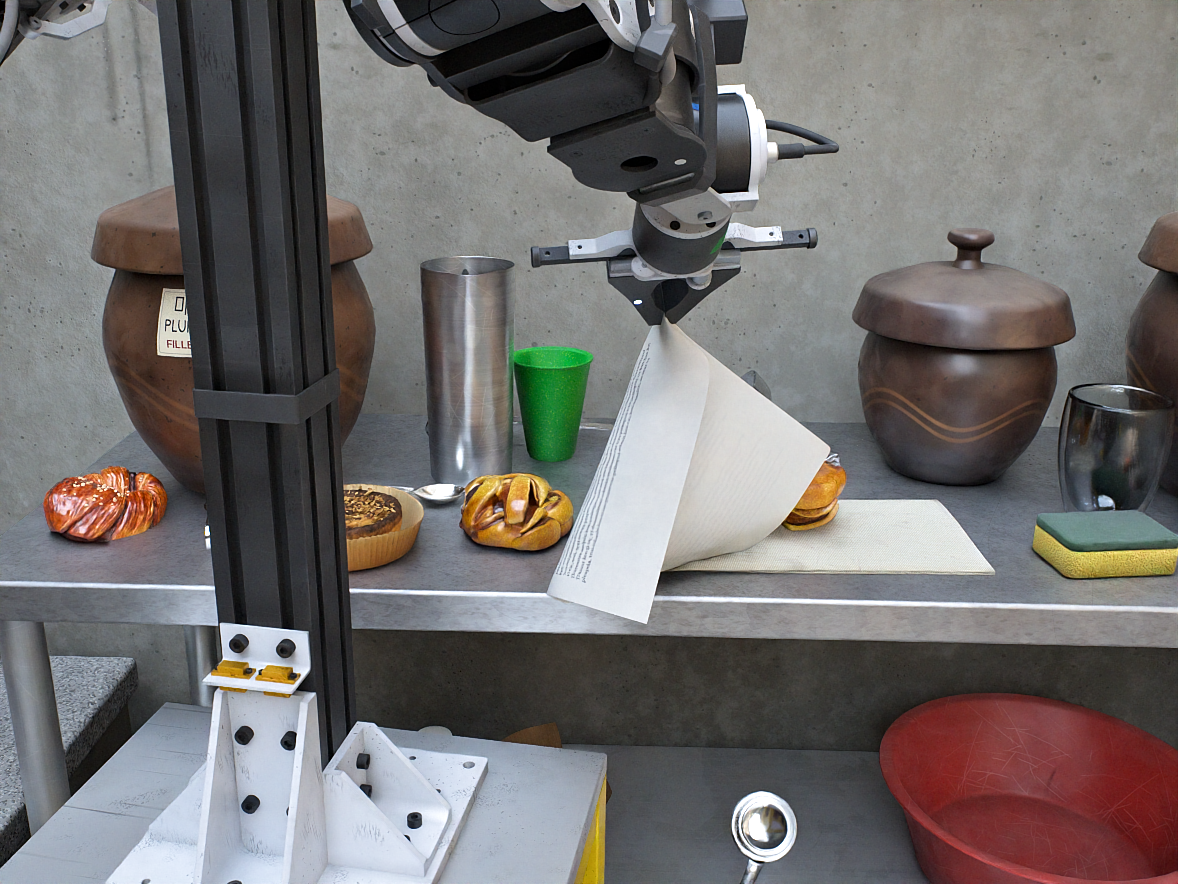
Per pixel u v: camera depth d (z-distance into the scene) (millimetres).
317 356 668
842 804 1332
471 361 1060
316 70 639
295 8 608
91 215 1319
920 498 1095
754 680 1487
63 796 1006
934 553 965
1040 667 1470
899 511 1054
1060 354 1340
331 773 719
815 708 1498
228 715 710
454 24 430
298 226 630
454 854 767
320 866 728
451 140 1281
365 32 437
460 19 427
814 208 1294
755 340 1344
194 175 614
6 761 1223
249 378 643
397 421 1303
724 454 898
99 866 752
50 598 905
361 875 731
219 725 699
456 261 1113
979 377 1053
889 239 1303
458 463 1095
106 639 1494
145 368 997
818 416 1372
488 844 777
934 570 934
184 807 749
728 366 1355
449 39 440
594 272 1324
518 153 1284
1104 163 1270
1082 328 1329
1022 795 1341
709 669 1484
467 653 1486
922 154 1272
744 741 1517
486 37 470
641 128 511
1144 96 1247
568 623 900
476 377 1066
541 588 902
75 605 906
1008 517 1052
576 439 1186
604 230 1308
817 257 1312
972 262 1098
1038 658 1466
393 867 732
